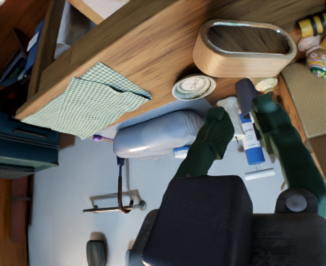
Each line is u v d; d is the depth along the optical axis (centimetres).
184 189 7.3
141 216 86.4
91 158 114.5
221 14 26.0
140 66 35.0
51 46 55.6
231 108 49.5
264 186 63.3
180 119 50.4
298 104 36.6
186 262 5.1
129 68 35.1
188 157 14.4
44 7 87.1
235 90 45.2
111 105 47.0
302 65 37.5
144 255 5.9
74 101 42.5
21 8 83.9
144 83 40.2
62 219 117.2
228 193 6.2
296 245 5.6
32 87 48.6
